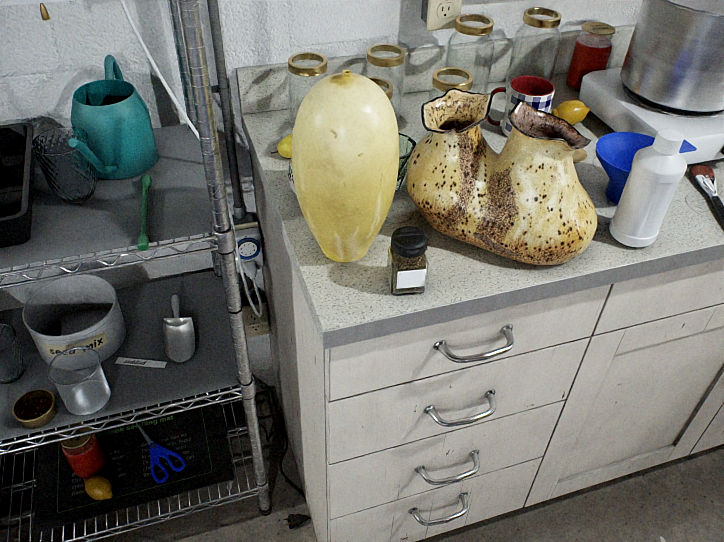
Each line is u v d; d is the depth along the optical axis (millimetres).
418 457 1188
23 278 1364
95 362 1257
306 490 1550
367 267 931
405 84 1325
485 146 924
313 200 831
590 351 1135
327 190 808
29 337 1310
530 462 1357
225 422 1619
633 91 1182
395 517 1324
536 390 1165
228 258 1020
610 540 1562
